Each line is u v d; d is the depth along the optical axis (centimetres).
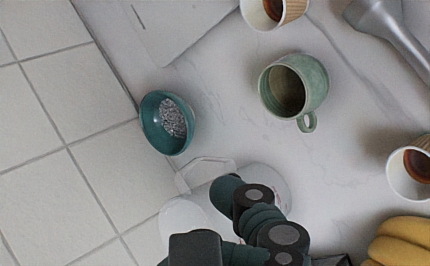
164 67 80.8
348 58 63.3
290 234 24.1
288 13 60.5
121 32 87.0
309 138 70.3
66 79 84.8
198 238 15.4
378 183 65.8
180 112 81.0
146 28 80.5
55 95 82.3
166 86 84.2
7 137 74.6
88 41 90.8
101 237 76.0
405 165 60.1
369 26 54.7
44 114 79.7
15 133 75.6
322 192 71.6
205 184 85.4
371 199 67.1
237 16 71.6
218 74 76.8
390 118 62.2
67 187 76.5
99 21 89.6
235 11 71.5
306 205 74.0
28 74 81.2
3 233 68.1
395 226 62.7
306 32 65.8
